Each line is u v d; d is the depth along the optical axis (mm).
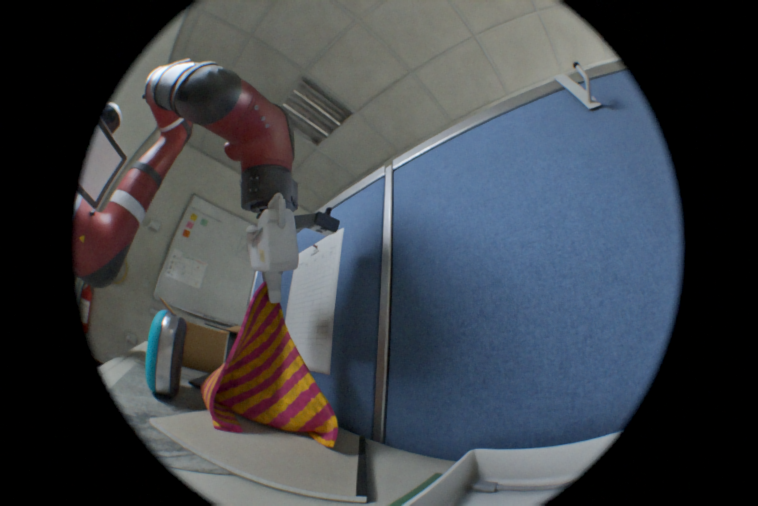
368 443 209
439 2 798
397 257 335
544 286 177
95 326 659
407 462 155
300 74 1354
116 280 984
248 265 2173
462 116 1654
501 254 224
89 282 150
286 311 526
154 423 79
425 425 196
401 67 1317
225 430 140
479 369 190
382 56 1241
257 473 88
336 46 1161
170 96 167
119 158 236
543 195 207
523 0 584
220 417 154
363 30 1049
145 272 1267
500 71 1195
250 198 269
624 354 90
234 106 190
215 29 795
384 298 318
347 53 1219
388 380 263
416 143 1980
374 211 422
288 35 1030
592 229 154
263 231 237
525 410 137
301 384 210
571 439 88
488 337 199
